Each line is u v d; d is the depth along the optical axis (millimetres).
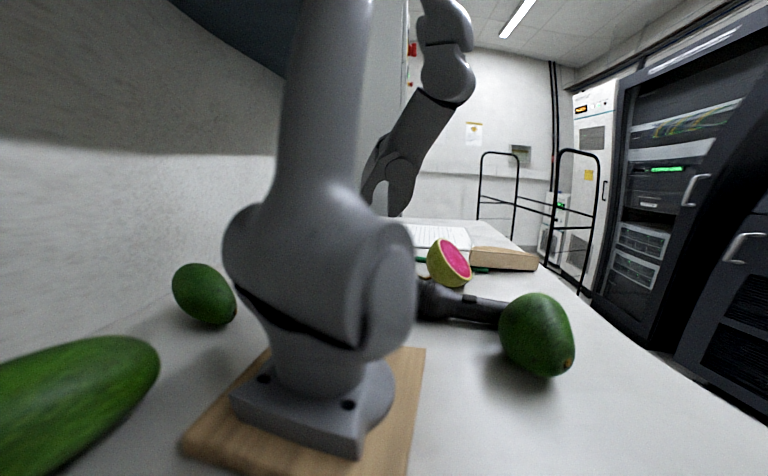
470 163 3101
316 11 110
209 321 230
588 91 1815
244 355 208
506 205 3173
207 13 272
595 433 132
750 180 959
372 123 1017
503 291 368
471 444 130
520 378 189
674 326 1139
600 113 1695
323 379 130
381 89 987
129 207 231
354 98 128
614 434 132
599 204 1816
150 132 249
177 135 296
